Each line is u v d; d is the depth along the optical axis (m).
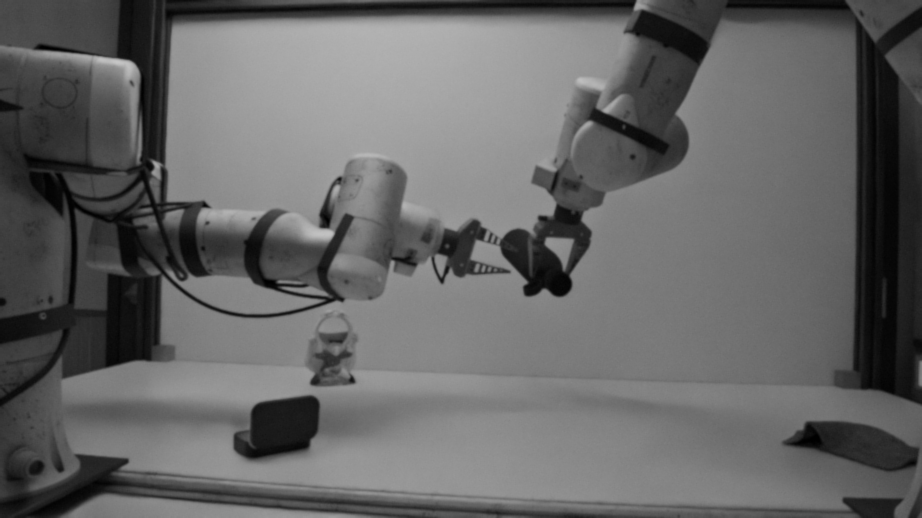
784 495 0.673
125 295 1.750
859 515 0.565
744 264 1.351
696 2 0.713
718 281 1.356
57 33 1.917
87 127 0.570
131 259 0.919
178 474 0.639
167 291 1.472
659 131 0.794
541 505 0.591
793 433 0.935
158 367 1.362
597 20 1.388
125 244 0.920
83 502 0.602
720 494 0.676
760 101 1.353
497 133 1.405
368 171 0.926
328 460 0.767
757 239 1.349
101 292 1.885
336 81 1.441
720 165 1.359
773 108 1.350
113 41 1.894
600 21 1.387
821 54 1.342
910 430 0.953
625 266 1.375
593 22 1.389
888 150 1.590
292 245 0.886
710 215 1.359
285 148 1.450
